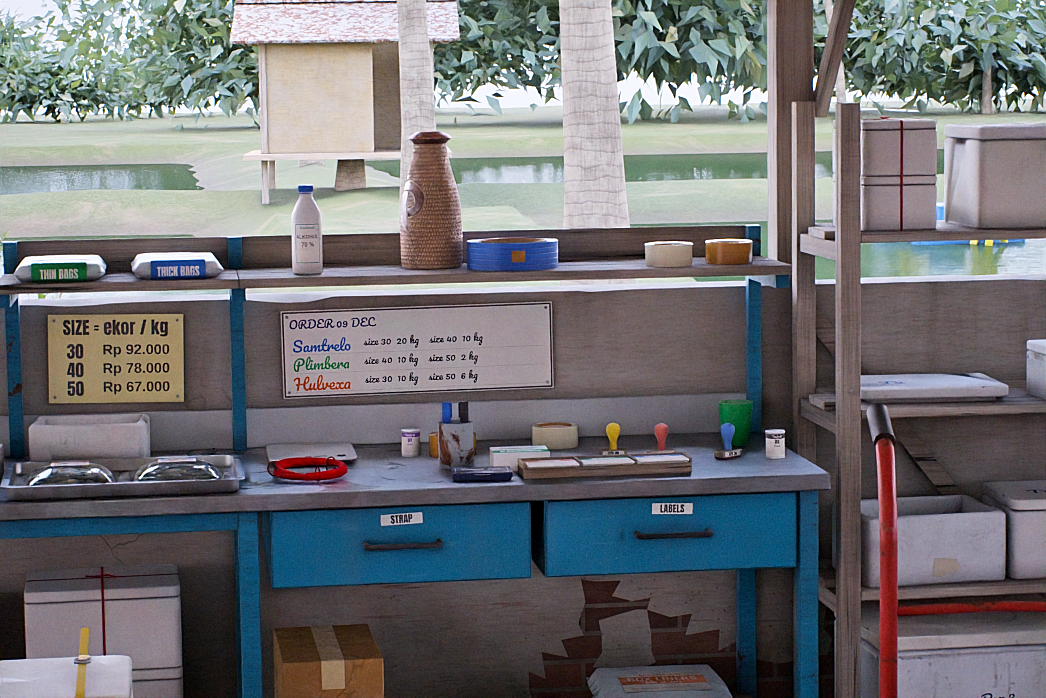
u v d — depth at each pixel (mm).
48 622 5286
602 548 5106
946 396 5440
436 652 5743
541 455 5223
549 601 5768
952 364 5845
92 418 5439
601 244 5663
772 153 5794
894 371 5826
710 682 5402
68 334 5542
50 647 5292
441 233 5415
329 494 4991
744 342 5768
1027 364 5568
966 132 5485
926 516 5446
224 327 5598
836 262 5348
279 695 5253
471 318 5664
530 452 5220
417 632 5732
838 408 5366
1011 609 3734
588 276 5344
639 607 5807
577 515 5091
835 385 5810
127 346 5563
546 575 5102
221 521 4992
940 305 5826
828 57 5613
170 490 4973
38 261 5260
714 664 5846
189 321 5586
